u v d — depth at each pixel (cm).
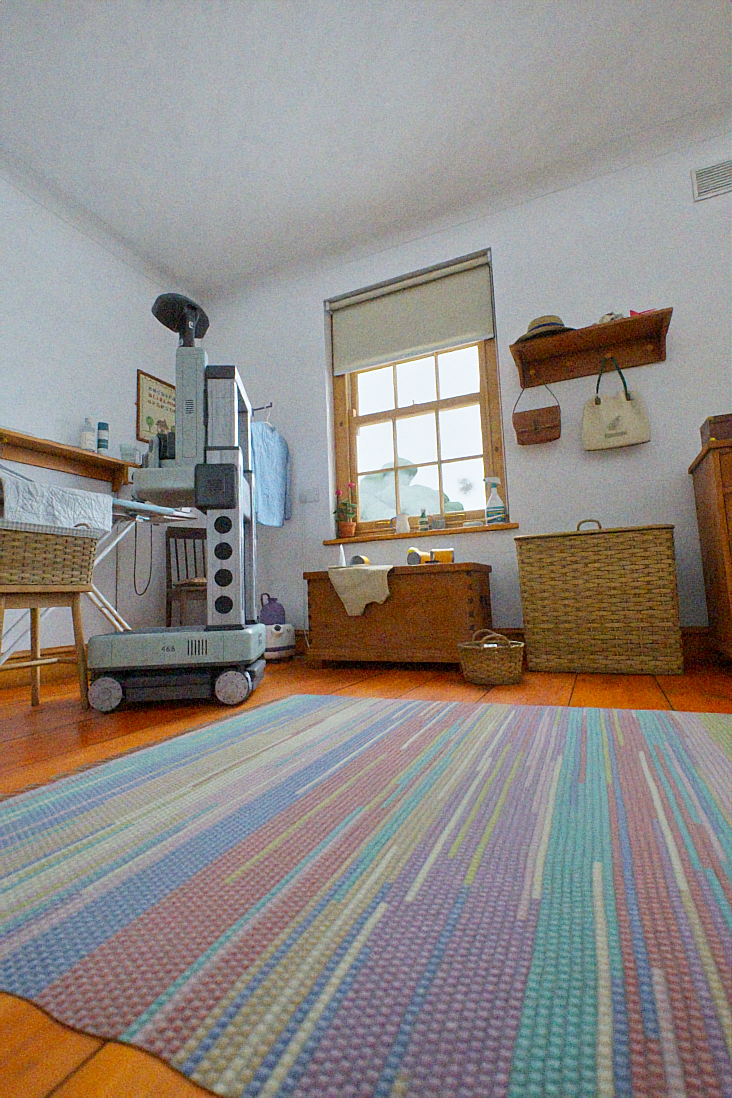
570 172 272.8
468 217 297.3
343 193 284.9
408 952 51.0
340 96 229.7
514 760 107.5
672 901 57.6
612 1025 41.7
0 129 239.2
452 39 207.8
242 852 72.6
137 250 323.3
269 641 288.2
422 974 48.0
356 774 102.8
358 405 338.3
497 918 55.8
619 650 211.8
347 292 329.0
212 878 66.1
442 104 235.3
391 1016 43.4
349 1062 39.3
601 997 44.5
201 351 191.0
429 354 319.4
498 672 196.7
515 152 262.6
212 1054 40.6
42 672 252.0
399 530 298.5
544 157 266.3
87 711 177.3
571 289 270.0
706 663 229.8
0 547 158.4
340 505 329.0
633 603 211.1
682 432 243.1
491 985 46.3
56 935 55.9
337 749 120.0
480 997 45.0
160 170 265.2
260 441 306.0
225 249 326.6
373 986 46.8
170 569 321.5
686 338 245.6
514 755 110.8
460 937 52.9
